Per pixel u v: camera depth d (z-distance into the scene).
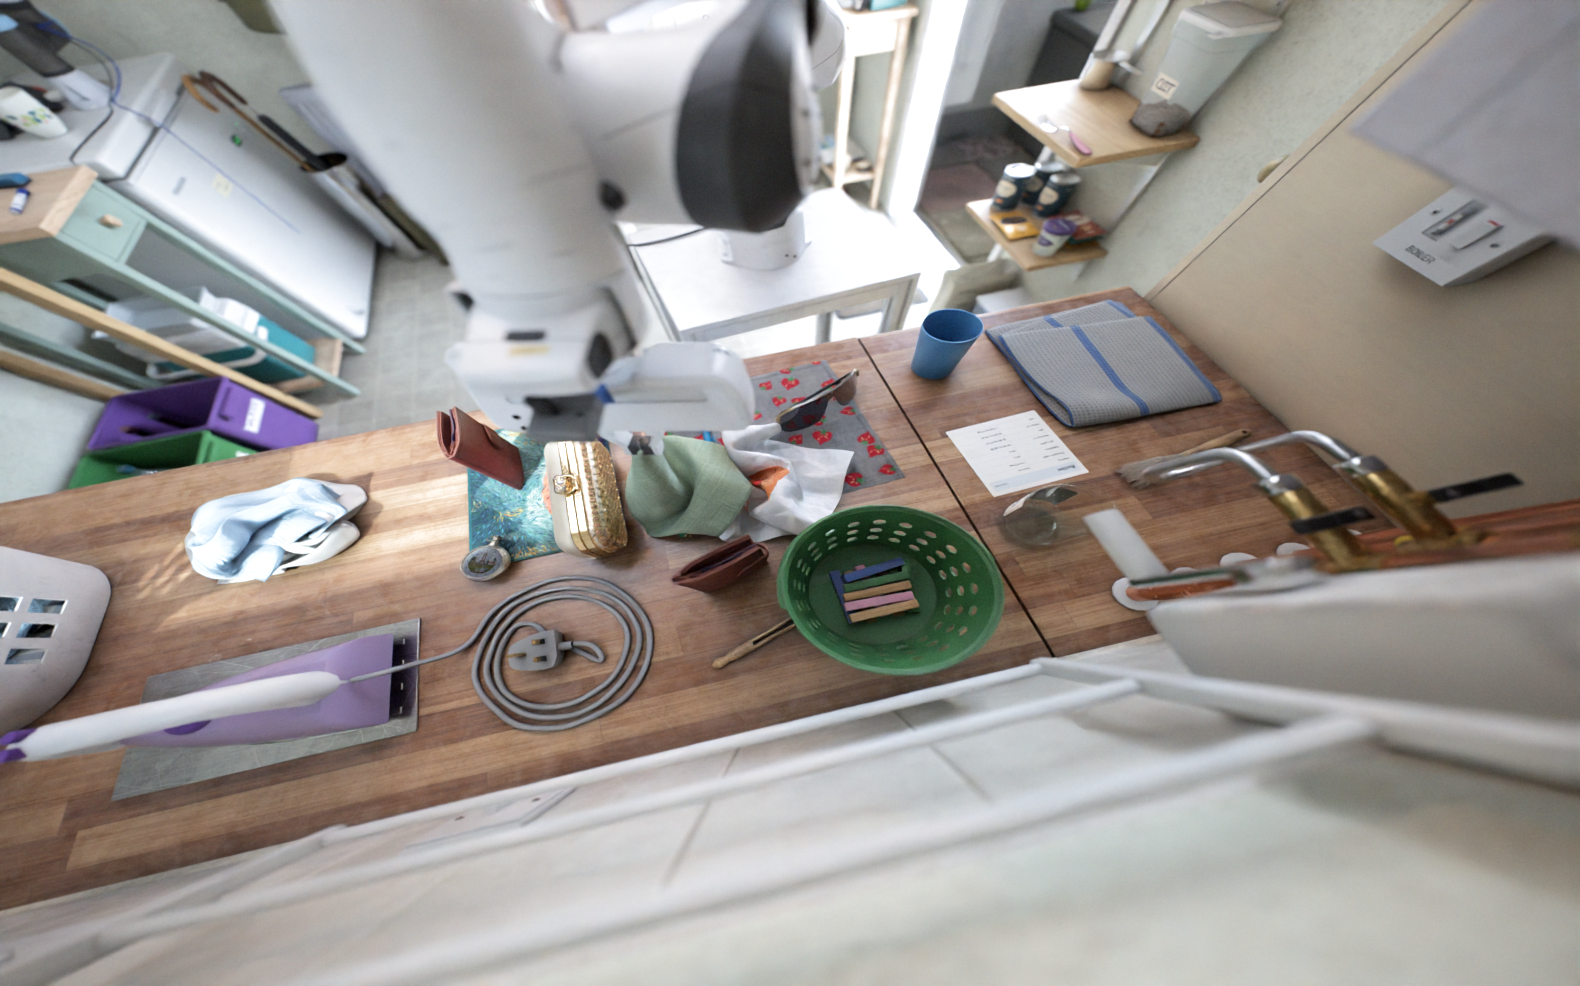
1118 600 0.487
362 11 0.136
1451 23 0.372
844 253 0.876
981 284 1.531
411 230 2.024
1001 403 0.620
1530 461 0.412
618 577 0.531
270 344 1.552
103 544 0.587
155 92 1.437
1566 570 0.135
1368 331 0.481
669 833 0.252
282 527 0.539
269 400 1.657
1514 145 0.152
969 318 0.578
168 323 1.512
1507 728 0.115
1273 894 0.119
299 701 0.393
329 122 1.811
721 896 0.128
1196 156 0.945
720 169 0.212
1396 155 0.176
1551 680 0.124
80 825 0.441
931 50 1.590
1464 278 0.392
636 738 0.452
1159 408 0.587
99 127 1.295
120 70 1.494
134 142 1.320
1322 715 0.153
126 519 0.603
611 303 0.238
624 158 0.219
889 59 1.806
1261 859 0.132
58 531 0.600
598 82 0.201
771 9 0.192
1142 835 0.155
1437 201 0.387
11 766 0.468
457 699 0.477
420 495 0.598
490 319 0.232
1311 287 0.512
